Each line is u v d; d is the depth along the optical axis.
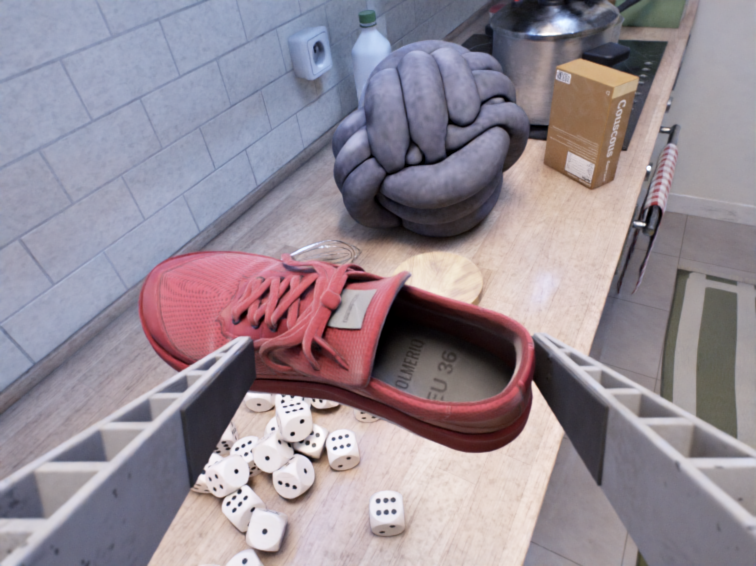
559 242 0.715
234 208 0.850
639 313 1.773
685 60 1.806
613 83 0.694
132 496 0.093
